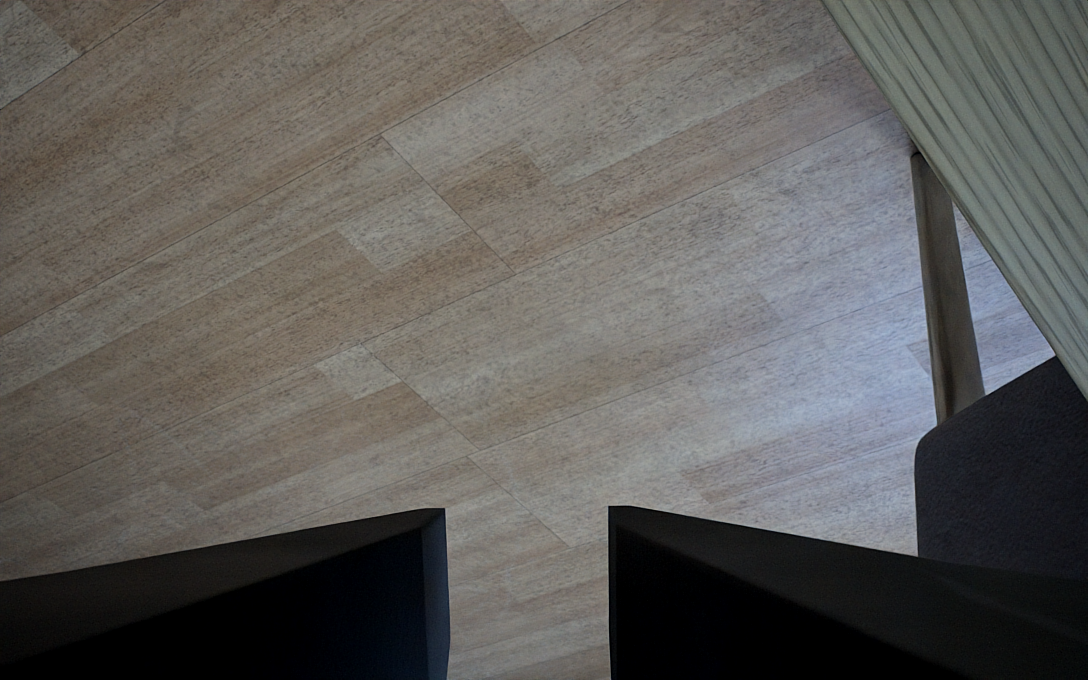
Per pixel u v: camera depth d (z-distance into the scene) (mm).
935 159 232
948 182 235
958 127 227
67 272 1378
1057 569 794
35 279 1390
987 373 1345
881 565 59
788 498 1519
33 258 1368
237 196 1280
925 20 213
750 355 1361
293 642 60
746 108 1148
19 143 1260
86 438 1574
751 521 1556
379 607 74
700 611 62
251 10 1129
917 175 1142
